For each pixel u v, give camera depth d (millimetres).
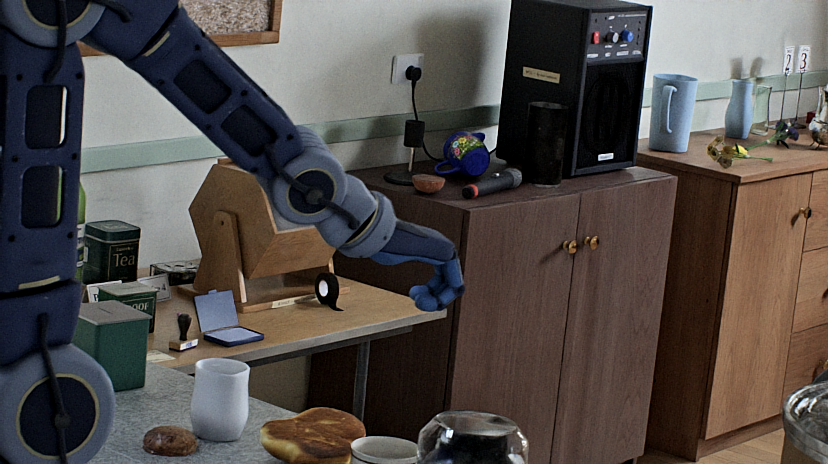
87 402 1858
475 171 5442
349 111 5421
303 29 5223
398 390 5298
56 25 1774
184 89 1893
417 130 5322
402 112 5584
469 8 5708
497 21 5815
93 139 4766
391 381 5309
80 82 1809
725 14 6716
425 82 5631
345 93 5394
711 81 6719
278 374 5423
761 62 6951
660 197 5741
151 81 1867
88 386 1857
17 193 1800
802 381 6572
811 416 3561
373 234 2012
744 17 6810
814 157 6412
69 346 1862
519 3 5622
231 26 5008
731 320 6144
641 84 5751
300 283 4860
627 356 5781
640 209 5676
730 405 6247
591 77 5562
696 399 6175
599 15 5540
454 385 5198
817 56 7235
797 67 6888
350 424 3116
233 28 5015
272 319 4602
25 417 1830
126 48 1829
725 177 6023
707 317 6122
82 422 1859
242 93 1899
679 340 6190
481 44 5781
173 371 3471
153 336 4386
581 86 5534
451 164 5475
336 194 1975
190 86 1890
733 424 6286
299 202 1962
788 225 6289
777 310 6347
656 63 6467
